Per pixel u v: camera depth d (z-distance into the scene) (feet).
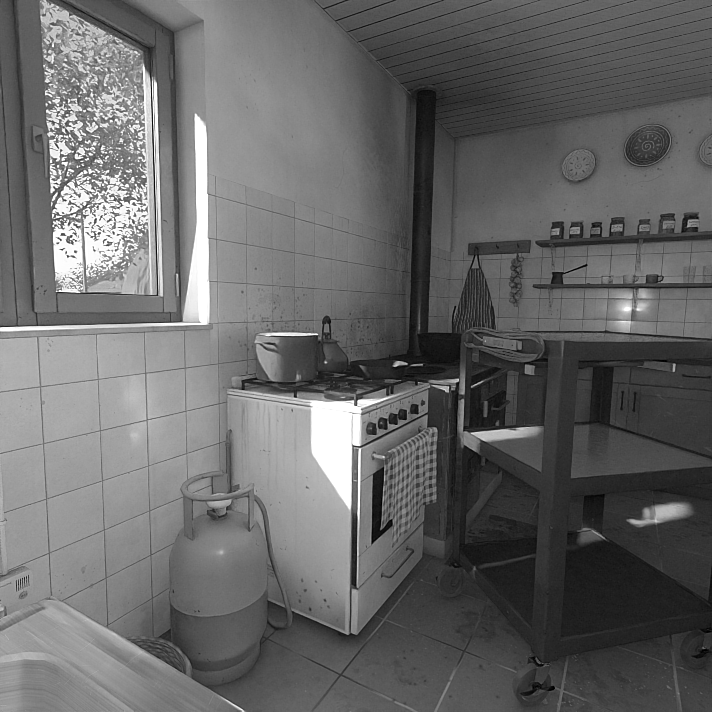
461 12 7.075
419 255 9.841
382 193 9.090
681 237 9.681
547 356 4.229
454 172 12.485
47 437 4.084
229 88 5.587
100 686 1.024
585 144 10.886
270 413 5.459
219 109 5.477
